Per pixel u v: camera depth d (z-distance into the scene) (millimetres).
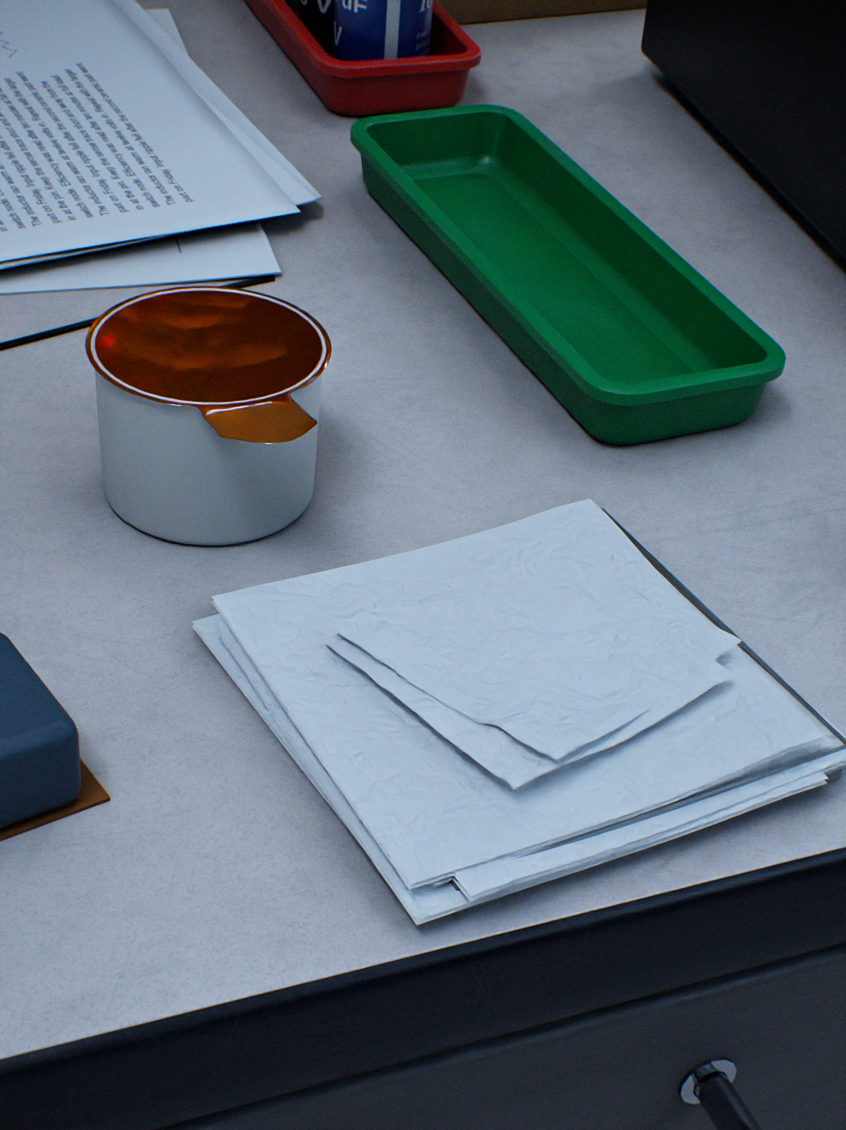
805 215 639
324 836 405
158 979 371
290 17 710
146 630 455
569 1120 514
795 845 413
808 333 594
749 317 599
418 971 381
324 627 441
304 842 403
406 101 697
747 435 544
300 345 480
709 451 536
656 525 505
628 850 401
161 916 384
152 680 441
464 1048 482
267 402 458
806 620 477
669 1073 518
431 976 383
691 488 520
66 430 521
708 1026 512
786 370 575
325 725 415
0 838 396
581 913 393
